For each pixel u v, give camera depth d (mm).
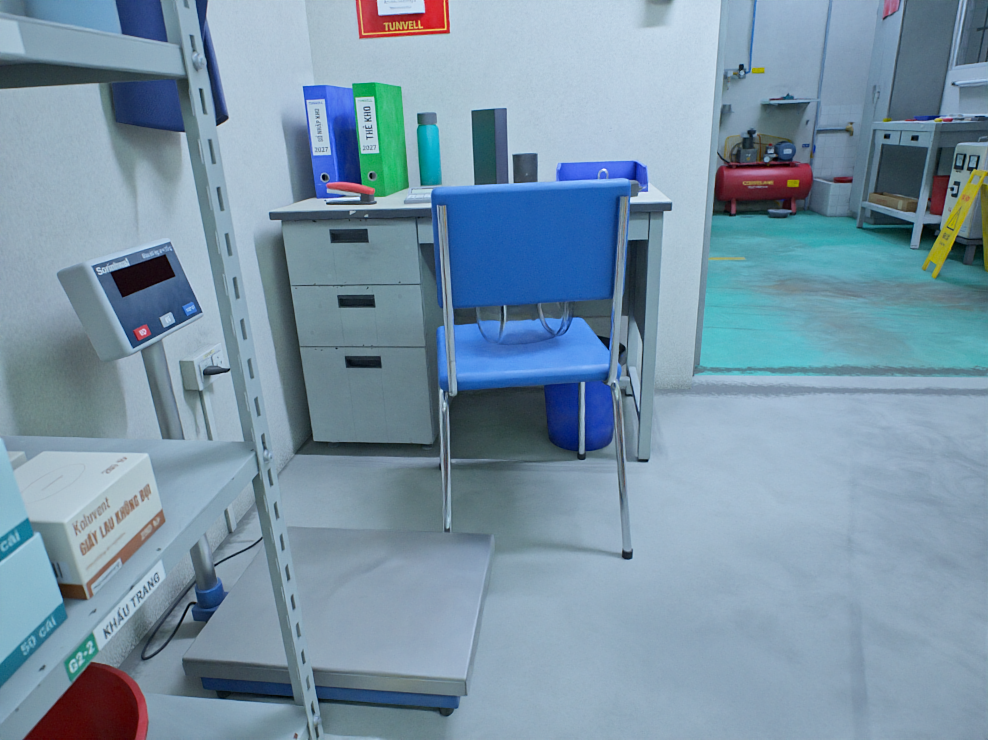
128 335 1015
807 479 1785
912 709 1089
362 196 1776
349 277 1810
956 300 3354
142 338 1040
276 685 1126
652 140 2116
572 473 1866
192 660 1116
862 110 6217
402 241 1755
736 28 6107
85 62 519
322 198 1984
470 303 1298
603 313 2271
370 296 1821
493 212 1220
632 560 1490
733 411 2210
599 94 2086
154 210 1347
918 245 4565
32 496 572
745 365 2607
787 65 6165
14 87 709
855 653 1207
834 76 6150
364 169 1938
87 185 1158
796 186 6170
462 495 1779
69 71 695
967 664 1171
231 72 1647
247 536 1636
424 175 2099
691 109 2069
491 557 1377
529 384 1402
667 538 1562
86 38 520
